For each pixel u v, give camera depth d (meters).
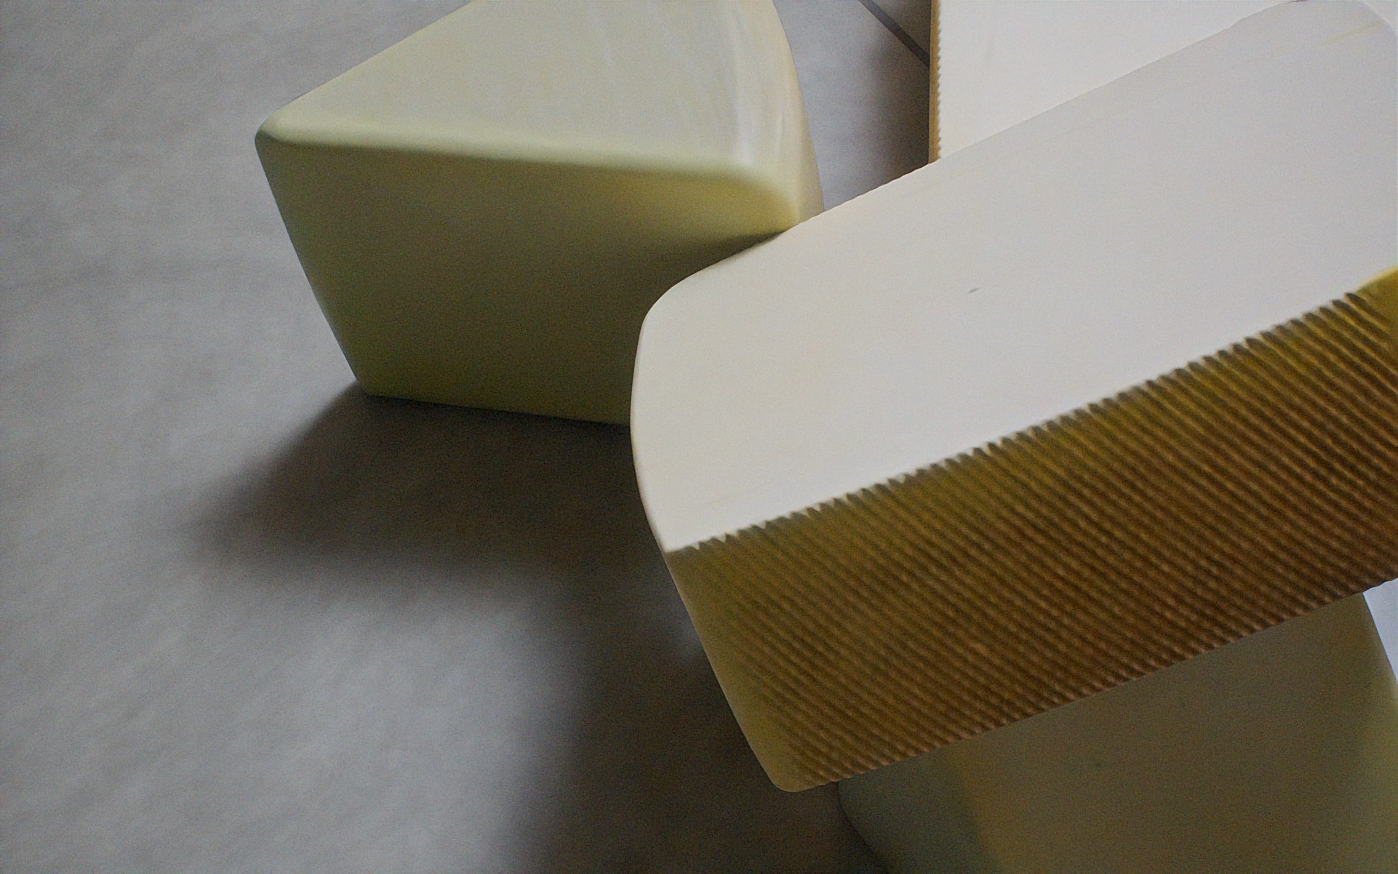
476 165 0.539
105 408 0.609
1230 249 0.461
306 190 0.554
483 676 0.571
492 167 0.538
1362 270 0.438
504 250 0.557
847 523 0.452
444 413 0.604
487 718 0.567
